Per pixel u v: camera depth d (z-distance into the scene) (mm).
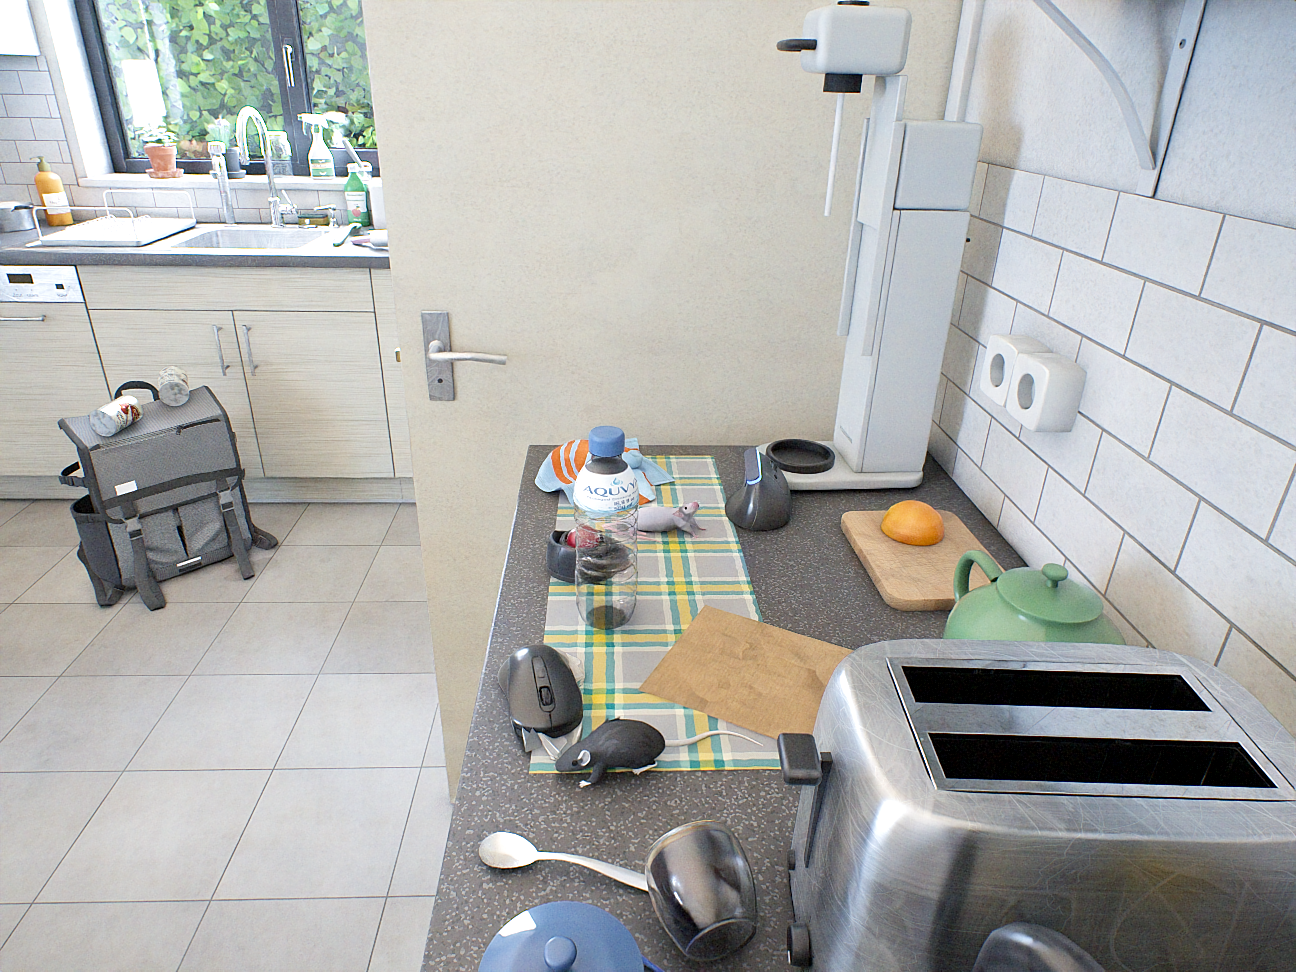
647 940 529
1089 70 849
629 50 1145
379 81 1147
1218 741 437
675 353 1340
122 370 2679
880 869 406
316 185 2994
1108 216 807
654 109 1179
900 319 1039
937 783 405
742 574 929
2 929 1473
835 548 988
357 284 2595
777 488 1032
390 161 1193
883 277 1014
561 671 720
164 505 2404
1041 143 944
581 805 627
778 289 1302
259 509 2931
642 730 648
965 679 492
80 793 1758
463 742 1679
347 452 2843
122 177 2998
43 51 2782
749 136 1201
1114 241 797
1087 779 450
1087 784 407
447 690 1619
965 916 399
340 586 2502
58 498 2961
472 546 1479
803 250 1277
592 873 573
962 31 1120
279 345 2668
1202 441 679
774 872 578
